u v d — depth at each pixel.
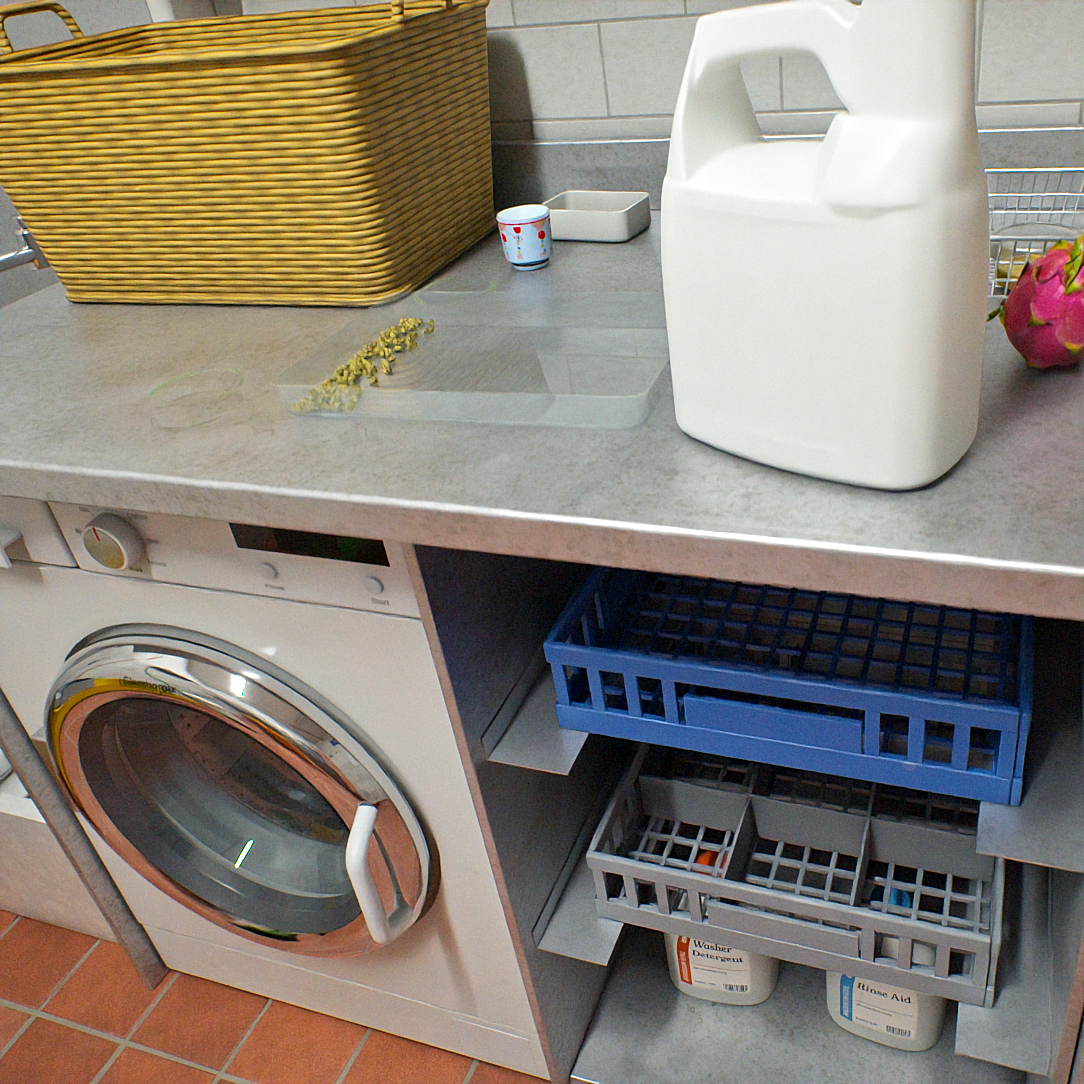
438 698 0.884
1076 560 0.531
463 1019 1.198
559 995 1.126
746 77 1.079
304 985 1.287
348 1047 1.292
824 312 0.560
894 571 0.560
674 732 0.879
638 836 1.156
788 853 1.412
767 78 1.073
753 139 0.631
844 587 0.577
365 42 0.856
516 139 1.199
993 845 0.772
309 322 0.961
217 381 0.858
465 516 0.642
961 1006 0.950
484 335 0.882
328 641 0.891
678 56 1.090
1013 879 1.061
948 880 1.053
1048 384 0.704
